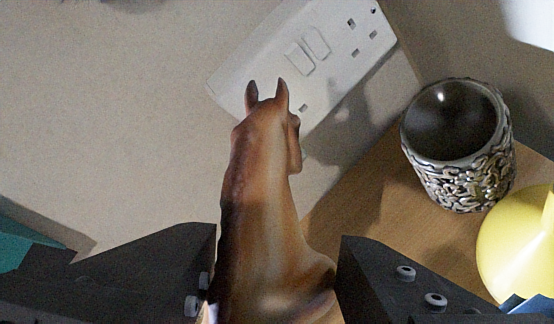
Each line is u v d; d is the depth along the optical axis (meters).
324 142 0.341
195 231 0.118
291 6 0.225
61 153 0.228
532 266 0.181
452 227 0.273
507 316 0.058
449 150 0.231
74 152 0.233
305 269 0.119
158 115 0.250
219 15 0.228
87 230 0.274
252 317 0.103
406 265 0.102
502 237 0.210
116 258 0.086
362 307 0.090
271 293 0.106
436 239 0.277
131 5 0.198
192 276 0.092
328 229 0.358
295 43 0.218
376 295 0.080
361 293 0.093
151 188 0.282
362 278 0.095
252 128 0.110
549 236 0.165
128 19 0.202
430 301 0.072
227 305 0.102
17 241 0.217
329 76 0.251
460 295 0.081
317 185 0.372
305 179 0.358
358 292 0.097
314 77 0.245
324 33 0.228
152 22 0.210
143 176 0.272
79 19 0.187
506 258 0.202
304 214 0.390
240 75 0.220
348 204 0.358
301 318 0.115
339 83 0.258
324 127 0.330
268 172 0.106
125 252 0.091
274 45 0.218
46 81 0.197
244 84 0.224
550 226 0.157
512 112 0.306
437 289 0.084
